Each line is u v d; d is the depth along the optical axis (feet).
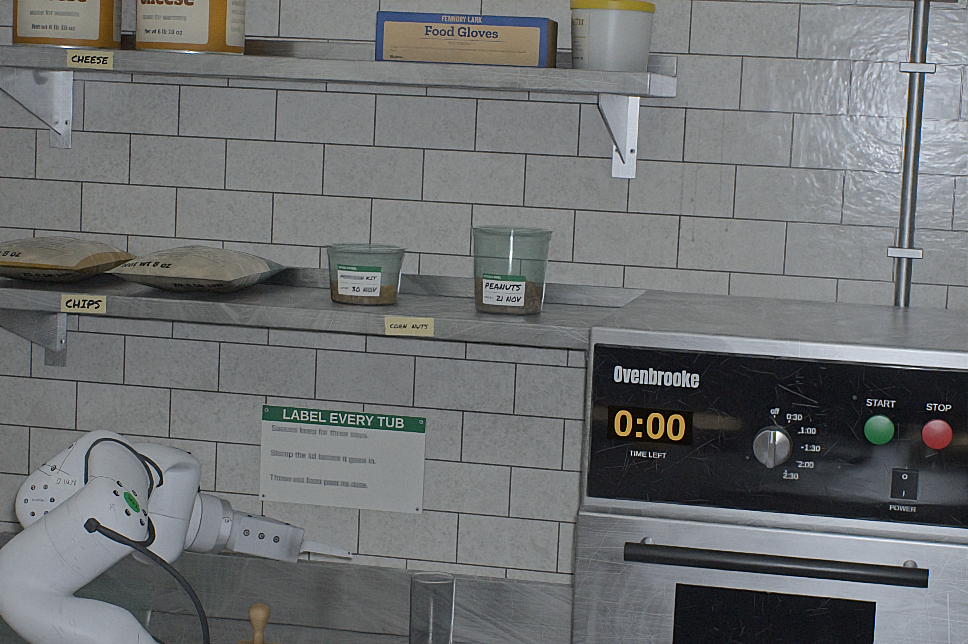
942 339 7.979
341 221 10.092
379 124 10.006
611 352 7.870
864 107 9.520
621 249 9.818
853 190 9.566
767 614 7.710
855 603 7.638
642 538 7.786
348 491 10.201
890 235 9.551
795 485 7.772
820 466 7.746
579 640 7.875
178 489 8.053
